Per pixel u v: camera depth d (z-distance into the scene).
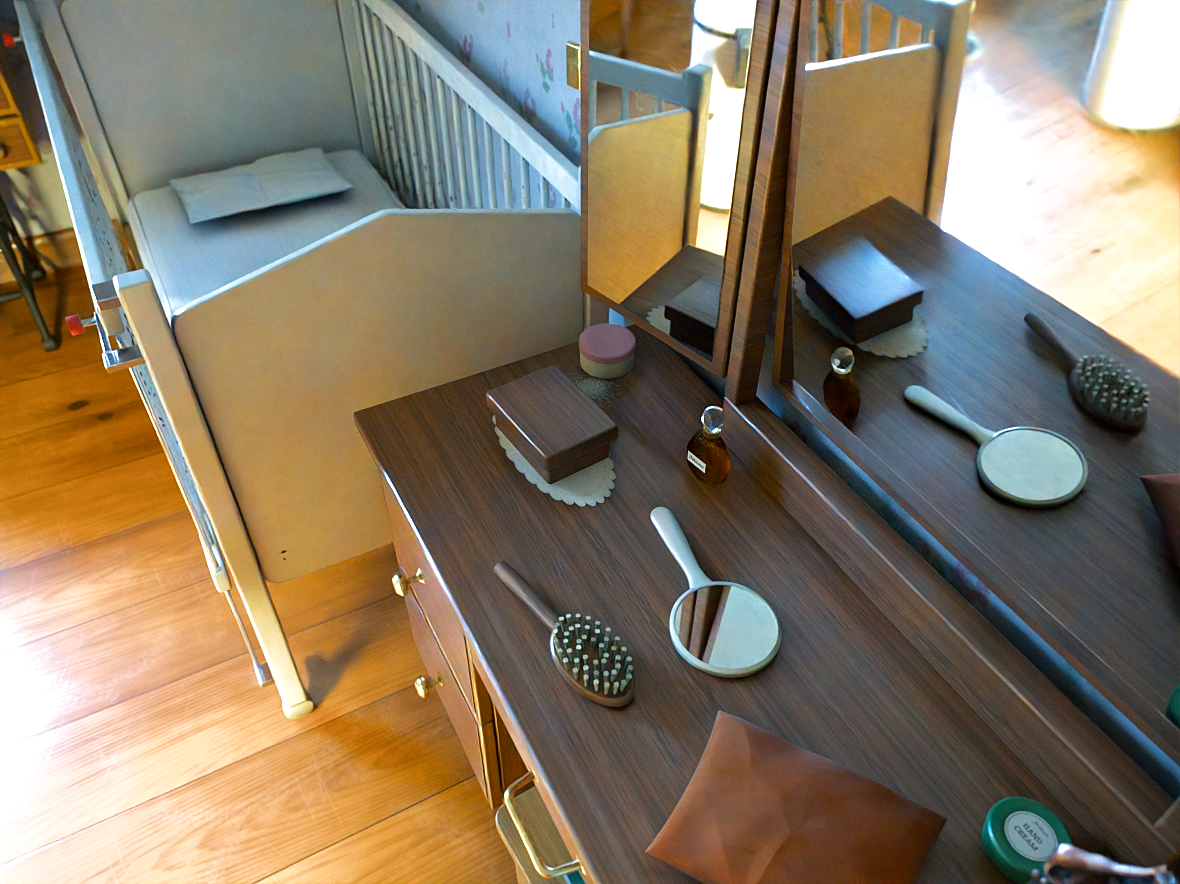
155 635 1.830
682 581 1.003
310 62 2.198
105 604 1.885
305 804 1.581
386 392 1.336
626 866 0.781
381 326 1.262
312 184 2.059
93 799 1.588
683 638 0.937
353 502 1.437
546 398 1.138
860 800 0.773
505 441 1.162
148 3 1.974
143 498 2.100
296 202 2.097
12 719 1.697
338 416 1.321
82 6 1.924
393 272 1.219
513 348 1.401
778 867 0.736
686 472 1.126
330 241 1.150
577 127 1.401
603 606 0.978
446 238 1.226
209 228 2.013
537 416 1.113
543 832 1.104
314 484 1.377
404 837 1.541
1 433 2.255
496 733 1.205
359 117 2.324
